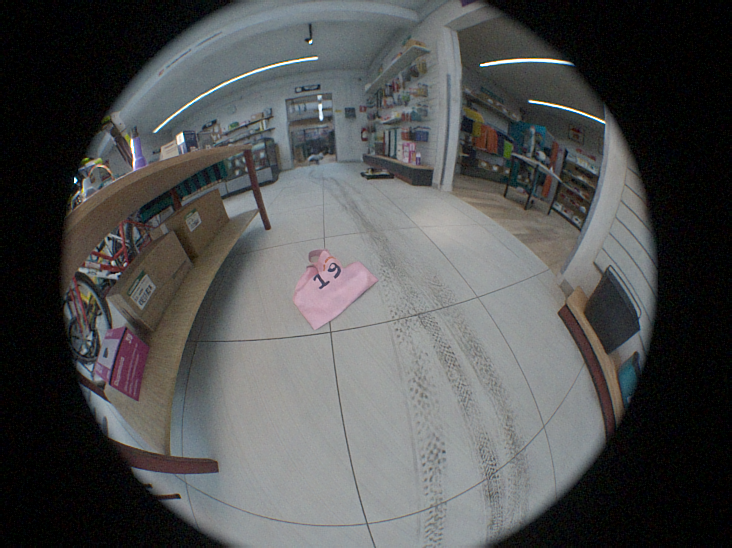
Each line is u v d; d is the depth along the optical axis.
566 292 0.505
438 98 1.079
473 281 0.653
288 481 0.180
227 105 2.104
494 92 1.559
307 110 5.979
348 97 2.919
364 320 0.550
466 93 1.589
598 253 0.245
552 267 0.696
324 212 1.244
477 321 0.508
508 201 1.851
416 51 0.710
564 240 1.059
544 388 0.253
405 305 0.587
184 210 0.465
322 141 9.125
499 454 0.169
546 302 0.507
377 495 0.163
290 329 0.528
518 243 0.907
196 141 0.331
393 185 1.849
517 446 0.160
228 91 1.701
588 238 0.306
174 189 0.642
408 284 0.661
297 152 5.677
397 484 0.184
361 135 3.701
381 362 0.443
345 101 2.996
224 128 2.464
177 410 0.227
